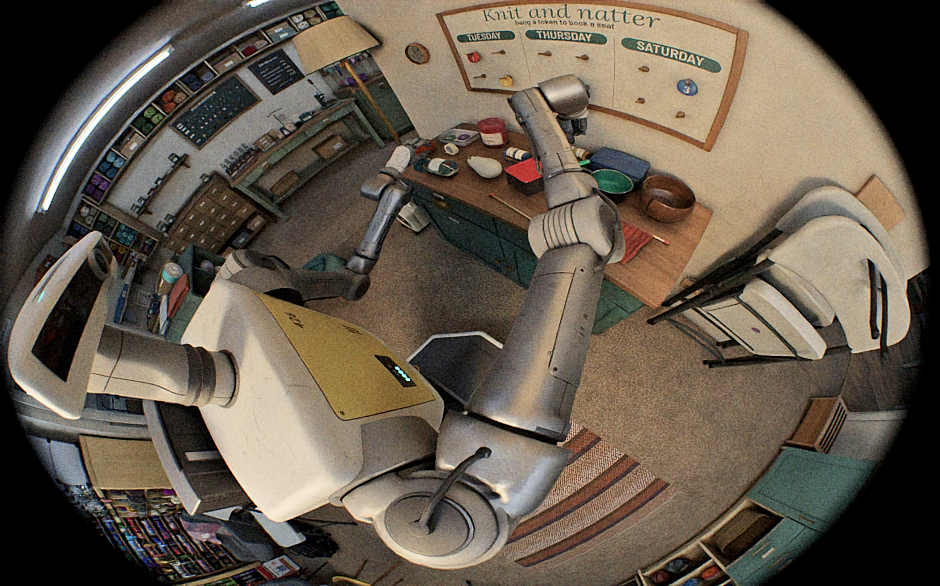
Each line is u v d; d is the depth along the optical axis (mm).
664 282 506
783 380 708
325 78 1644
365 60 1685
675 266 511
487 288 1456
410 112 1127
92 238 51
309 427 137
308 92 1688
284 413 142
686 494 658
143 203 1172
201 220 1665
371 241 692
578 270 238
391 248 1751
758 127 209
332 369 217
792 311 282
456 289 1501
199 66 580
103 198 682
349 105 1763
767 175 289
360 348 319
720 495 550
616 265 554
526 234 721
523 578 598
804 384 607
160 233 1547
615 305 701
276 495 114
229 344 184
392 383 289
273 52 995
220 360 160
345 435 156
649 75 298
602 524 726
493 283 1459
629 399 1029
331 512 1056
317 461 123
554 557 664
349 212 2057
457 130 912
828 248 147
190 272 812
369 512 120
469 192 755
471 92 754
